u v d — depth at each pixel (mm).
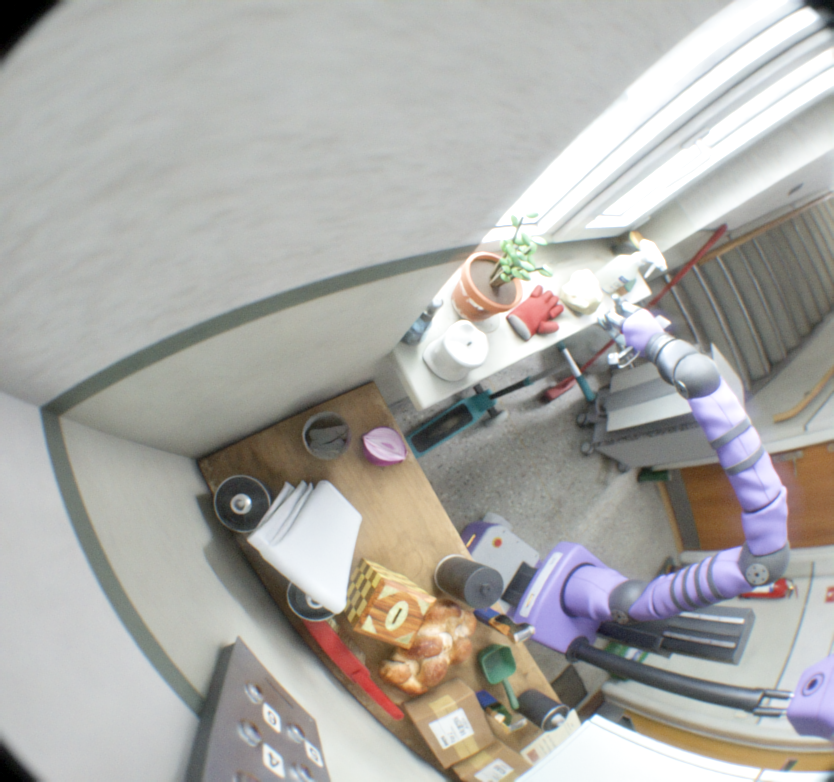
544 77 96
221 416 354
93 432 177
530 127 133
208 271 132
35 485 87
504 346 587
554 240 673
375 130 103
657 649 560
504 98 106
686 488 1964
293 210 128
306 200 126
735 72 163
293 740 146
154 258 101
